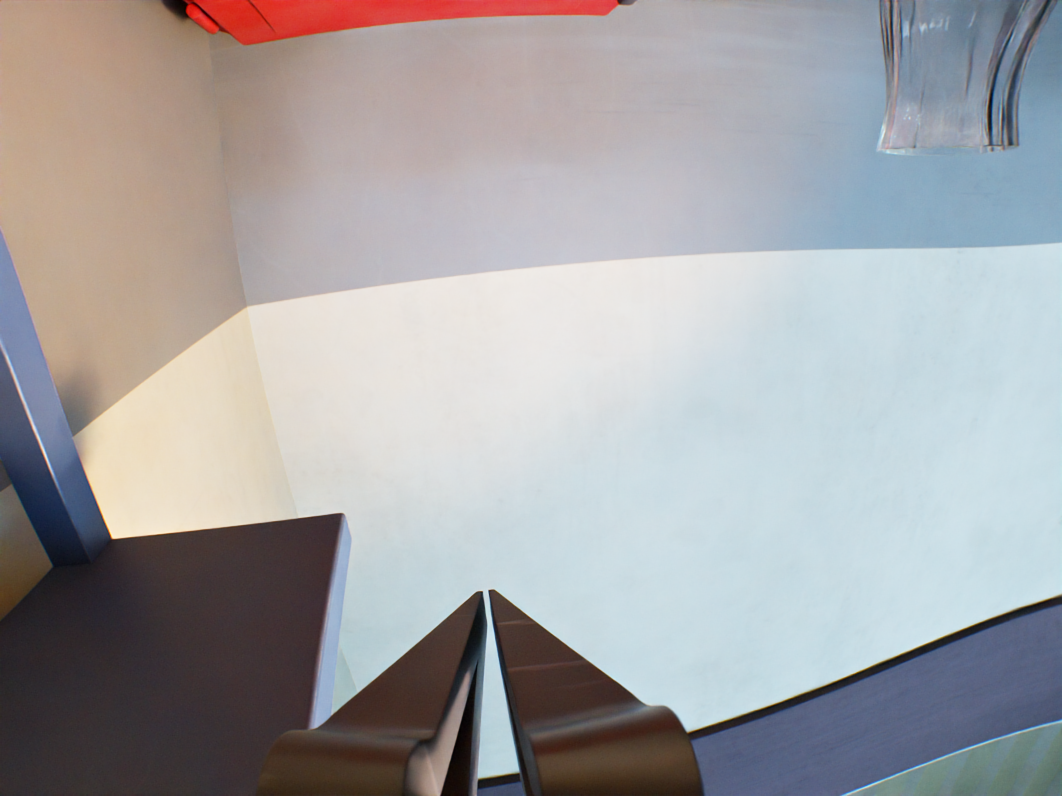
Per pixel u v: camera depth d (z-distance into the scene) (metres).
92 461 0.357
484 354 0.881
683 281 0.893
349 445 0.896
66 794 0.150
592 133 0.785
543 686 0.087
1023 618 1.486
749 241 0.886
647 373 0.941
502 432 0.934
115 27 0.417
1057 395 1.177
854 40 0.782
